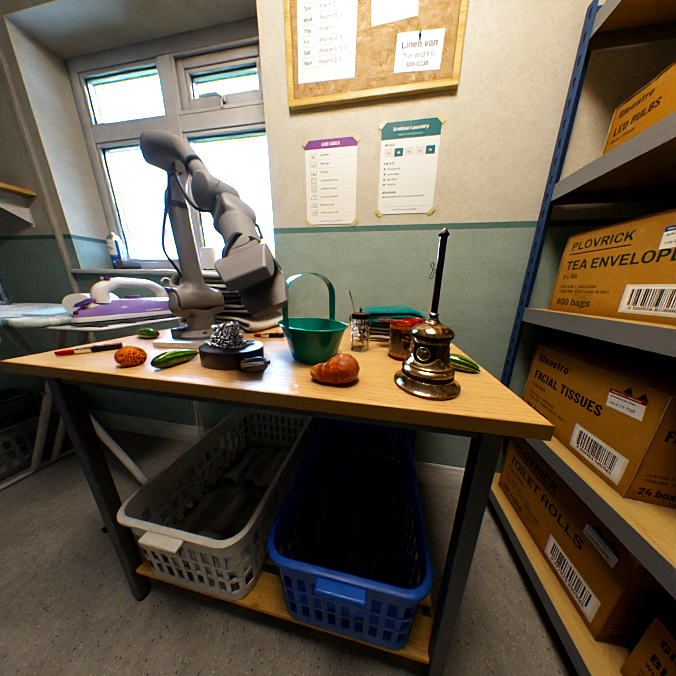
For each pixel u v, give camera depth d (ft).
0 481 3.181
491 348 2.664
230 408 3.718
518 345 2.531
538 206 2.212
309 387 1.026
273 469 2.858
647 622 1.458
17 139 3.109
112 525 1.747
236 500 2.346
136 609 1.972
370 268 2.678
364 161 2.389
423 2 1.952
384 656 1.750
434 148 2.238
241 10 2.591
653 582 1.374
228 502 2.499
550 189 2.043
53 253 3.538
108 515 1.717
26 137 3.017
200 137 3.186
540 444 1.985
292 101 2.319
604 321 1.482
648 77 1.843
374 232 2.561
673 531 1.242
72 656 1.718
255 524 1.734
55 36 2.909
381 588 1.287
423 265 2.558
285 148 2.500
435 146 2.233
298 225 2.702
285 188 2.615
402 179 2.363
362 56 2.130
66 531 2.574
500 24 1.922
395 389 1.025
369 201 2.485
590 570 1.634
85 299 1.995
